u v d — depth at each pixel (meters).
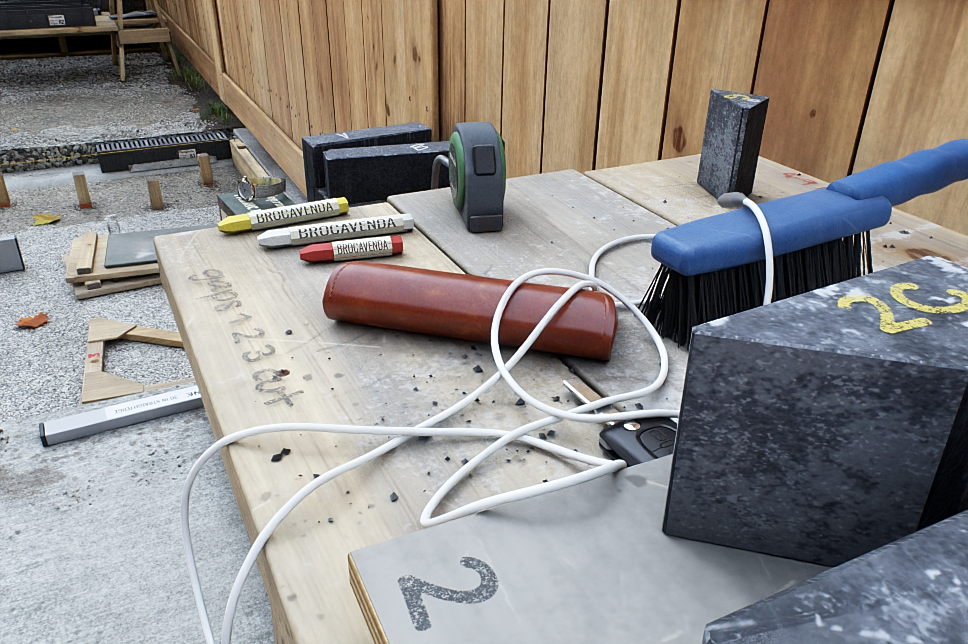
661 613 0.251
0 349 2.068
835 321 0.249
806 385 0.241
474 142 0.601
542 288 0.451
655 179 0.723
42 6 4.091
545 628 0.246
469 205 0.602
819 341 0.239
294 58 2.528
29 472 1.525
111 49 4.632
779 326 0.246
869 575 0.159
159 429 1.645
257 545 0.324
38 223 2.847
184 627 1.219
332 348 0.460
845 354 0.234
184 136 3.457
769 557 0.273
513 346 0.456
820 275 0.496
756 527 0.269
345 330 0.479
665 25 0.960
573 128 1.181
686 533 0.278
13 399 1.877
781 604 0.152
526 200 0.673
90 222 2.809
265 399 0.415
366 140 1.495
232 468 0.382
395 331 0.478
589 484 0.304
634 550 0.274
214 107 3.718
